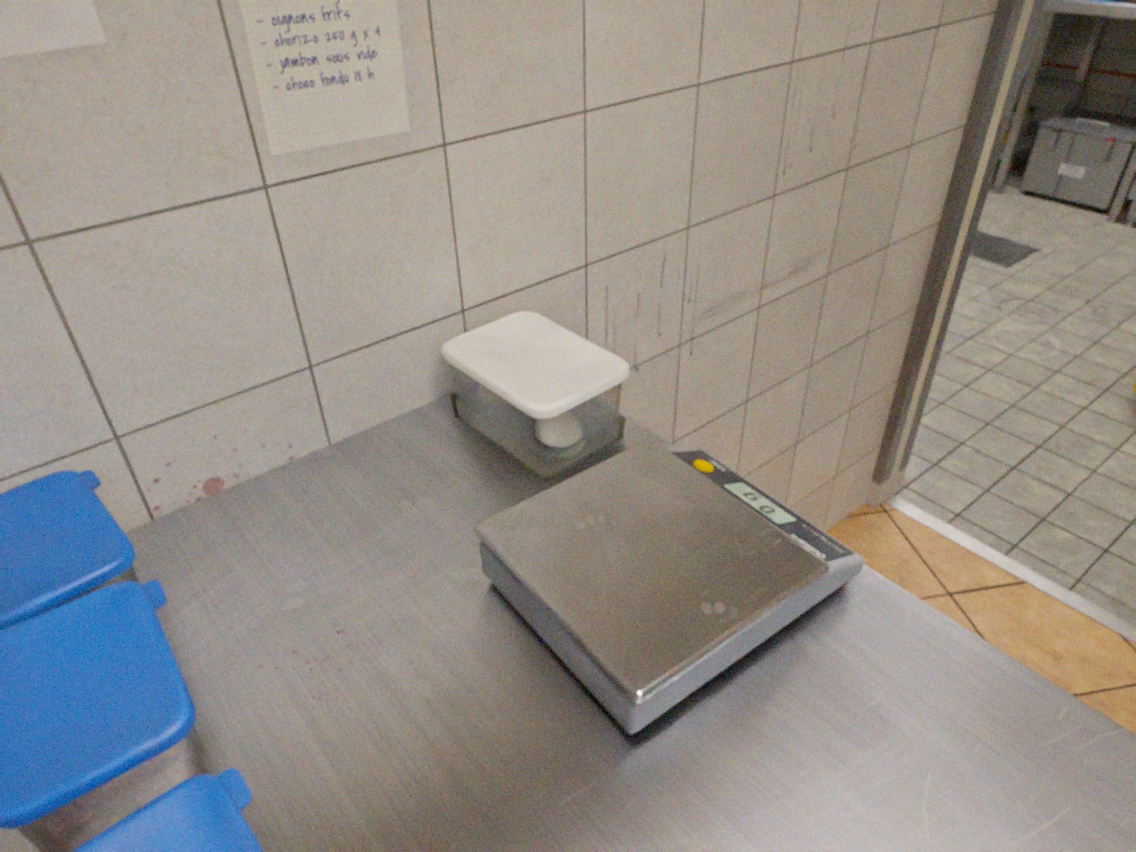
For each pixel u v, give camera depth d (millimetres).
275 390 855
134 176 679
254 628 700
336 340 876
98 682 540
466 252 936
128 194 682
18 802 470
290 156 755
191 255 737
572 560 668
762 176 1236
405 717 624
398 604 719
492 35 835
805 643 675
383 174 825
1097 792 565
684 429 1413
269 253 784
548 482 856
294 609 717
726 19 1040
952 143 1581
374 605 719
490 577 721
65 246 669
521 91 887
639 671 576
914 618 694
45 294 675
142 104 659
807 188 1328
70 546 650
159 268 724
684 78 1038
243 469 872
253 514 823
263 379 840
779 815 555
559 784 576
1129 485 2204
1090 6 3453
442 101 831
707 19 1019
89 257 684
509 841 544
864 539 2050
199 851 471
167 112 674
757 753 593
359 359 906
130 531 806
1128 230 3659
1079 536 2046
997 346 2834
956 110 1533
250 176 740
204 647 684
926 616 696
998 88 1543
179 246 727
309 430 905
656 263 1165
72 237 669
